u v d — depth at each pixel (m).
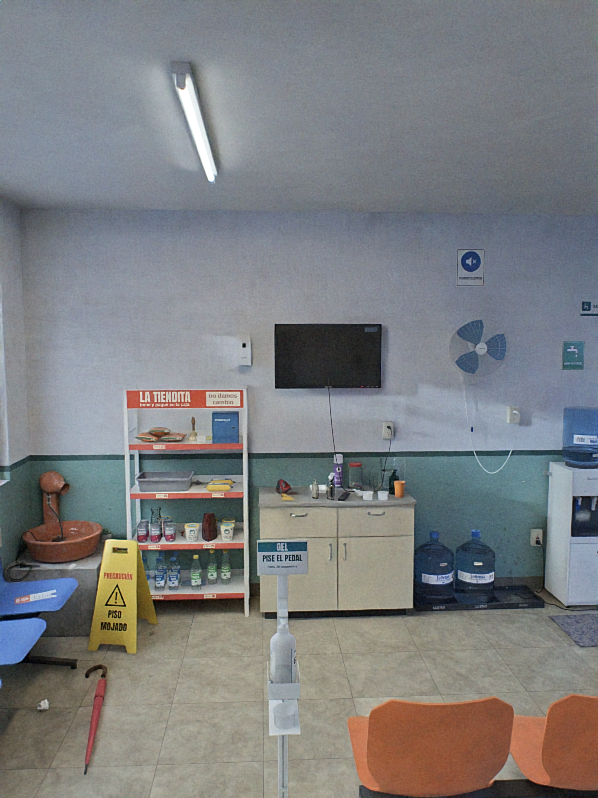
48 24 1.714
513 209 4.173
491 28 1.740
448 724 1.793
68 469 4.318
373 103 2.300
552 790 2.049
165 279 4.231
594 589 4.240
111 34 1.773
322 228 4.257
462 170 3.213
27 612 3.157
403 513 4.038
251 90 2.179
